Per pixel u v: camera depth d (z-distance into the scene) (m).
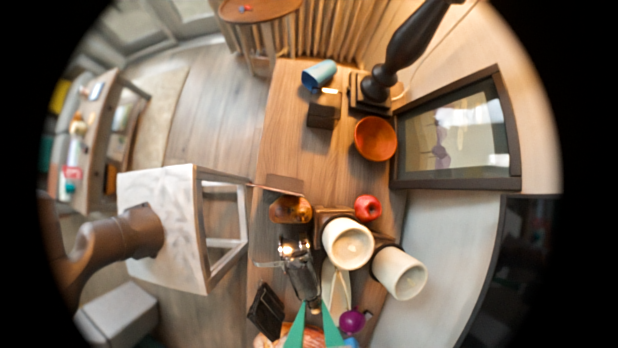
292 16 0.648
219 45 1.011
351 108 0.415
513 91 0.110
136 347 0.616
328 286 0.406
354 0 0.529
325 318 0.175
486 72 0.144
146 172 0.391
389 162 0.431
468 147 0.214
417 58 0.213
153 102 0.982
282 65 0.436
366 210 0.369
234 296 0.964
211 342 0.946
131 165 0.966
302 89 0.434
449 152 0.257
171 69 1.003
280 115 0.431
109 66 0.861
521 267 0.076
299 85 0.434
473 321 0.115
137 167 0.966
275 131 0.430
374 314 0.418
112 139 0.859
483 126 0.179
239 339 0.952
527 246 0.076
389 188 0.429
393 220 0.427
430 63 0.322
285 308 0.417
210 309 0.958
